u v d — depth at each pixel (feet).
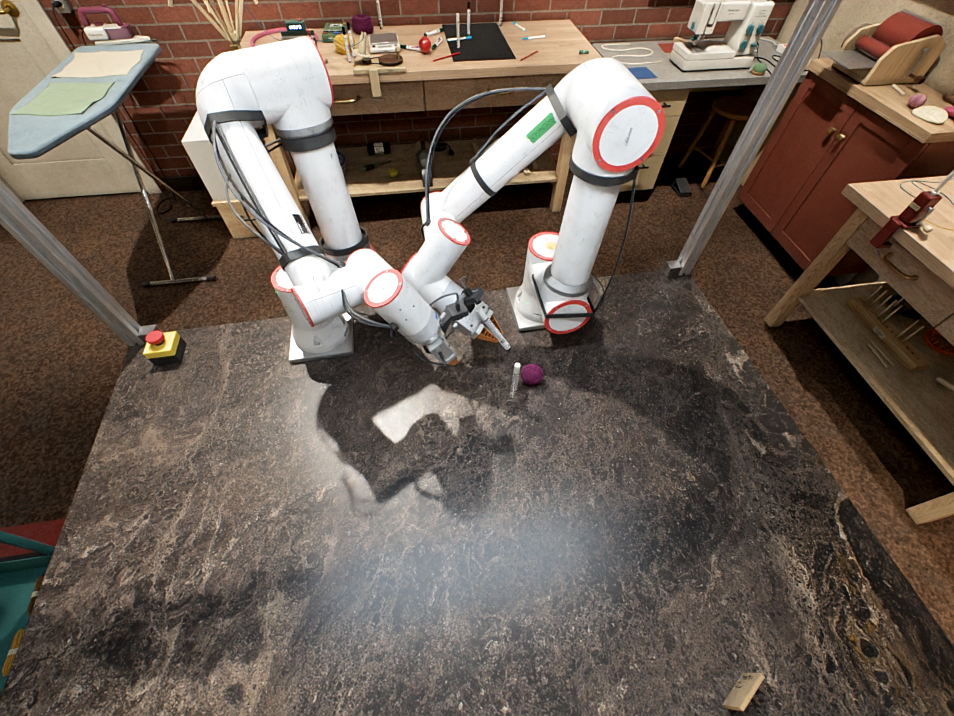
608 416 3.446
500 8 7.461
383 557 2.798
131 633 2.532
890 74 6.200
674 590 2.704
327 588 2.686
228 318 7.190
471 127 9.266
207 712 2.322
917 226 4.877
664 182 9.842
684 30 8.388
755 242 8.578
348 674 2.429
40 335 6.921
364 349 3.821
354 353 3.793
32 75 7.438
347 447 3.257
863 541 2.896
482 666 2.459
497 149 2.767
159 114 8.170
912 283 5.034
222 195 7.766
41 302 7.354
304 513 2.959
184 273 7.830
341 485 3.080
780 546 2.870
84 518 2.921
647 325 4.035
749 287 7.799
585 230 2.721
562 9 7.808
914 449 5.914
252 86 2.371
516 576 2.741
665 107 7.547
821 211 7.147
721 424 3.416
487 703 2.360
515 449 3.265
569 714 2.336
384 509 2.983
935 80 6.246
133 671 2.424
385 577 2.728
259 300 7.448
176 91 7.914
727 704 2.325
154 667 2.437
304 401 3.493
